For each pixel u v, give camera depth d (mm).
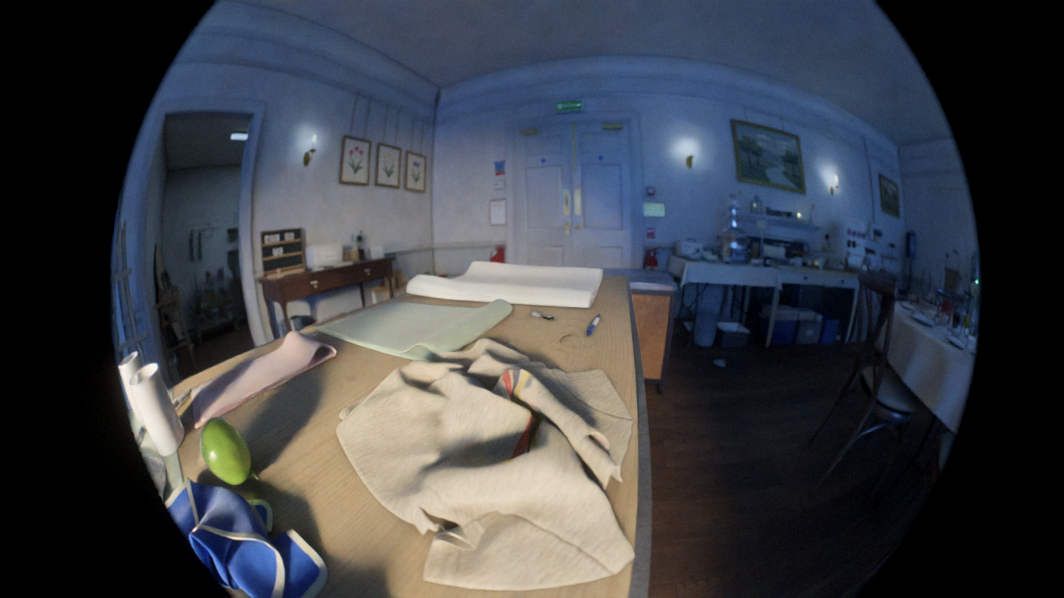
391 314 621
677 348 2148
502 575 93
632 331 514
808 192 2151
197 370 844
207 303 1535
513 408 223
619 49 2216
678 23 1517
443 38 1881
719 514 607
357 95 1906
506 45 2197
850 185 1809
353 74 1741
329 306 2068
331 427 205
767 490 616
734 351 1953
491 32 1920
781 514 466
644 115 2626
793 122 1981
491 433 207
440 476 147
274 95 969
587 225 3098
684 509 686
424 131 3163
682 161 2631
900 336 304
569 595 82
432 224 3646
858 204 1806
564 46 2249
